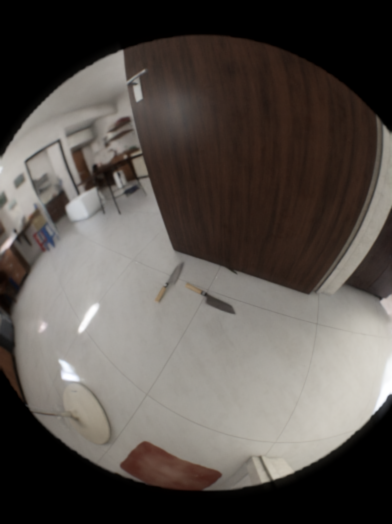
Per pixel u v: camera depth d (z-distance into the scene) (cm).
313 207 33.2
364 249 30.1
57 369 37.4
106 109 146.8
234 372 44.1
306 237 41.7
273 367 42.2
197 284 74.9
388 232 20.7
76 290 81.7
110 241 117.7
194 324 60.5
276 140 25.2
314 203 32.1
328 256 40.3
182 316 63.8
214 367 46.7
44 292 84.6
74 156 263.9
